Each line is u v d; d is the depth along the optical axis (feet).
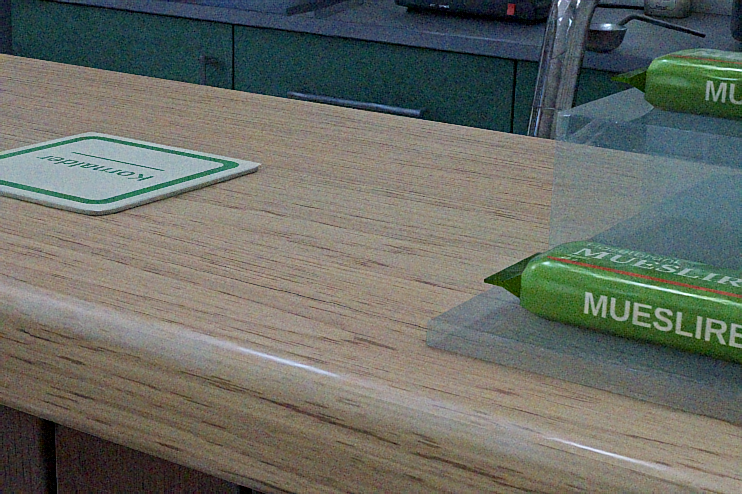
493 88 7.971
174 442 1.277
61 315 1.328
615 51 7.533
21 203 1.657
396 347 1.239
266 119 2.158
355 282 1.410
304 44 8.615
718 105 1.360
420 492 1.136
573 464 1.056
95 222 1.589
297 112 2.216
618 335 1.209
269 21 8.660
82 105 2.220
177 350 1.254
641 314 1.184
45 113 2.153
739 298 1.150
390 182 1.804
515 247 1.543
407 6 8.793
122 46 9.429
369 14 8.682
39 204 1.655
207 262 1.459
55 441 2.310
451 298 1.371
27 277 1.395
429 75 8.181
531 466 1.073
